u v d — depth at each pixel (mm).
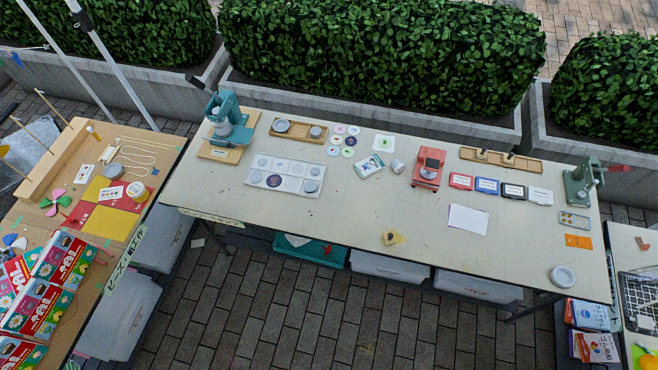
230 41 1985
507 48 1627
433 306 1927
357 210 1461
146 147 1657
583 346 1643
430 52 1720
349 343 1840
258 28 1843
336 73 1980
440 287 1825
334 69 1959
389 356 1803
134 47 2198
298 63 1990
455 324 1875
